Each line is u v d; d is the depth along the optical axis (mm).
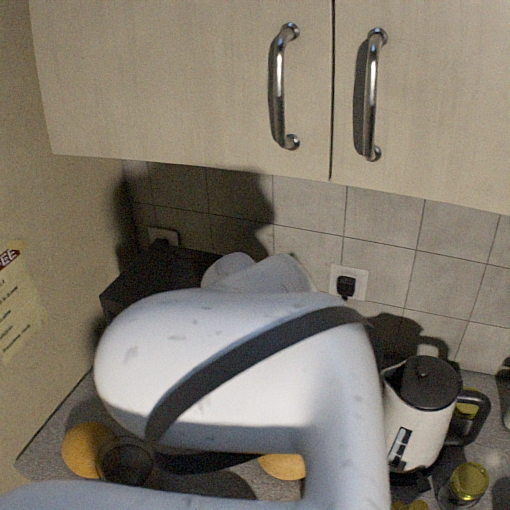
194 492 722
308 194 850
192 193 956
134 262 771
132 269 753
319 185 831
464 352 904
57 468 747
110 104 550
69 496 141
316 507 139
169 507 141
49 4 491
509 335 833
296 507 145
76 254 903
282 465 715
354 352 180
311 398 175
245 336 189
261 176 868
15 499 136
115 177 982
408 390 640
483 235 747
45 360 849
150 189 996
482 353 886
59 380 900
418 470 691
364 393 164
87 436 744
